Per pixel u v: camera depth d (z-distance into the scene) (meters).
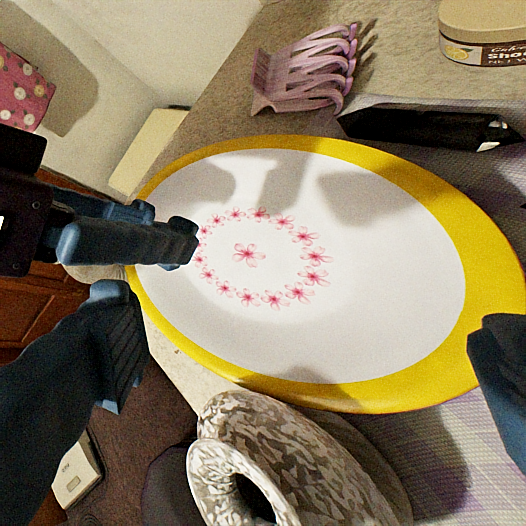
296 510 0.111
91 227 0.103
